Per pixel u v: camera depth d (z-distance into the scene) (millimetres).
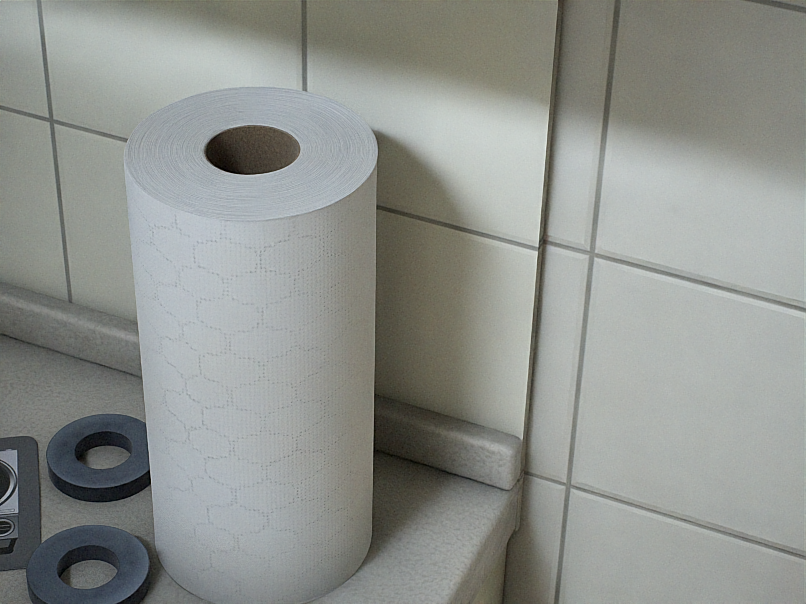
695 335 891
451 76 857
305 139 816
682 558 974
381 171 905
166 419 850
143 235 796
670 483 949
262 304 790
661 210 859
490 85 851
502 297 917
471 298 926
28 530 940
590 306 907
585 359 927
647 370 915
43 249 1033
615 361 920
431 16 844
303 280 789
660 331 898
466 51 846
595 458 960
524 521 1007
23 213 1024
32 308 1046
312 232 777
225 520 867
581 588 1017
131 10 914
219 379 816
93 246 1016
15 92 976
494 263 907
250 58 900
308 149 809
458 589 921
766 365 883
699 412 916
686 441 929
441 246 915
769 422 901
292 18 876
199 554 888
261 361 808
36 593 892
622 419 939
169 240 782
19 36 954
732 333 881
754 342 879
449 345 949
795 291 854
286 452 843
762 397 895
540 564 1020
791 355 874
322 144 813
